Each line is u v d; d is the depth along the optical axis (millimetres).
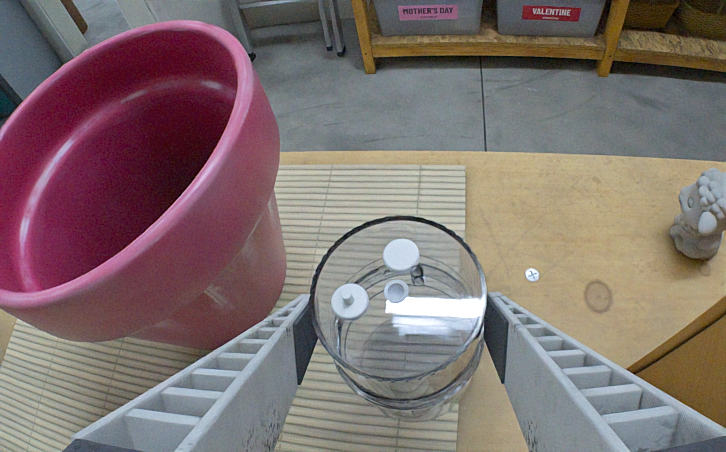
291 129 1561
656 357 148
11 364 243
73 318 122
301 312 131
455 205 258
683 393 122
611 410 69
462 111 1488
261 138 151
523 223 250
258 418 86
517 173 269
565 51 1434
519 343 104
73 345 245
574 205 251
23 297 114
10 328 263
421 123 1485
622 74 1489
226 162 132
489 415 199
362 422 202
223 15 1728
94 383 229
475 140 1414
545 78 1523
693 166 251
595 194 253
